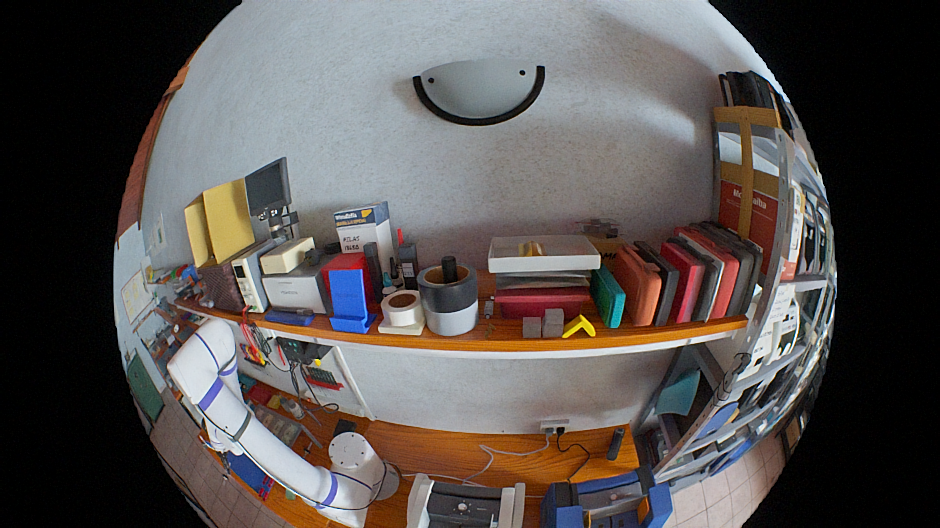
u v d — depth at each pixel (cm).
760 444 72.7
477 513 48.1
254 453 35.9
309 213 70.7
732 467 78.0
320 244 75.0
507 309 49.0
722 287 35.6
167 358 111.6
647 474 49.3
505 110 51.9
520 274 46.5
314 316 53.8
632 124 49.5
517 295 46.8
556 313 42.9
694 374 58.2
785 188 18.8
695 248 44.0
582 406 90.0
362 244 58.7
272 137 59.5
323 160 62.8
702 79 35.2
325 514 43.6
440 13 41.0
